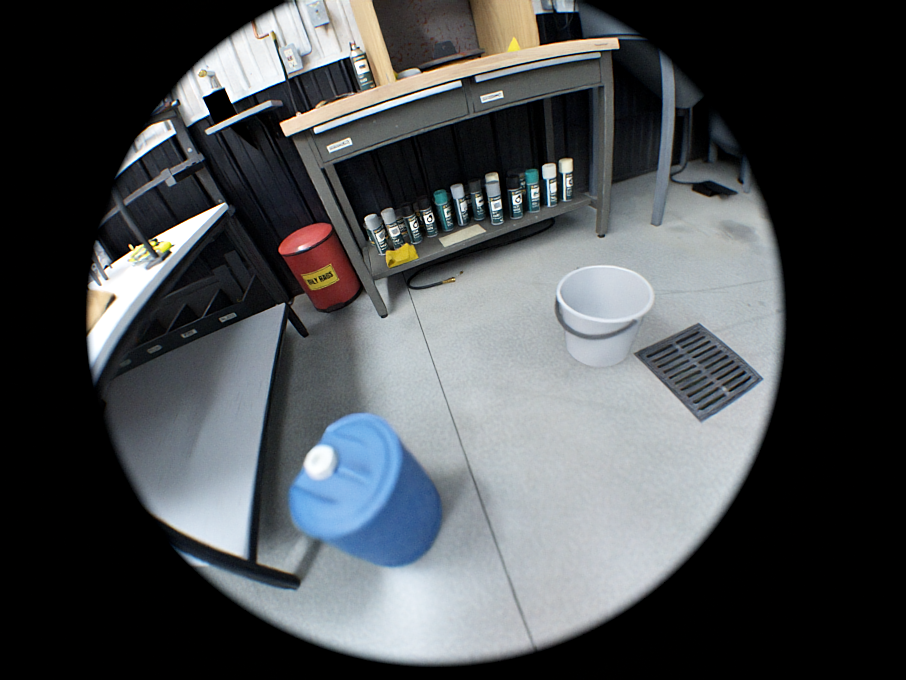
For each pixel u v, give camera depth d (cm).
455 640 55.1
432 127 104.8
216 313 146.0
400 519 56.5
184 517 67.5
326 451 61.7
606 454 77.7
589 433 83.4
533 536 68.2
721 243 126.6
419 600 63.3
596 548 62.4
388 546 57.1
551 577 60.7
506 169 178.3
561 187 148.5
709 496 61.4
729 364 87.6
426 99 98.8
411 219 149.3
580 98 161.9
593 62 101.6
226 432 87.4
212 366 116.1
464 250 179.2
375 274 144.0
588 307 109.2
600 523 66.1
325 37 119.6
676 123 180.8
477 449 88.8
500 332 122.0
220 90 103.9
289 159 147.0
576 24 136.1
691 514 60.3
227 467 77.4
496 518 73.5
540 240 166.3
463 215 156.1
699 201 157.5
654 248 136.5
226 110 108.5
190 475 77.8
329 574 71.4
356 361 130.8
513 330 121.0
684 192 168.8
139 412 106.0
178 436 90.8
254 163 143.5
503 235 180.8
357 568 71.5
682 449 72.2
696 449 70.9
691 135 190.5
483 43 128.9
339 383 123.5
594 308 109.0
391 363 124.5
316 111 90.2
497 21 109.6
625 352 93.4
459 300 144.5
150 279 62.0
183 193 141.0
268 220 160.6
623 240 147.3
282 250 145.0
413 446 94.7
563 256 149.7
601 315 109.6
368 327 146.8
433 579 66.2
